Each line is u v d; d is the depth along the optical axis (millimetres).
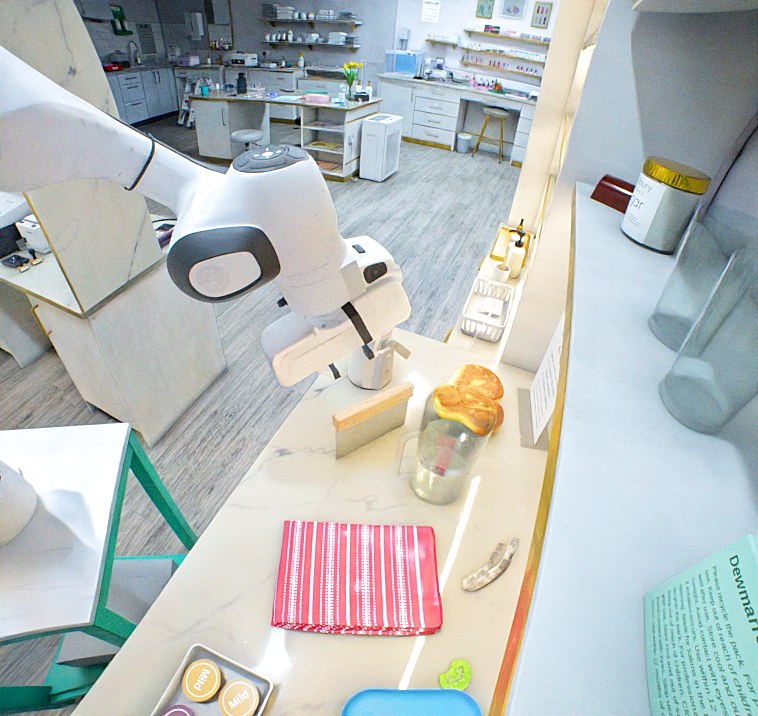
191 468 1666
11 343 1861
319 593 546
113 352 1362
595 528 194
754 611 109
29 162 275
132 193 1220
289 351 492
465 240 3359
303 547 593
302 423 778
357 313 502
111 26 5338
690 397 271
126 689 431
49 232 993
